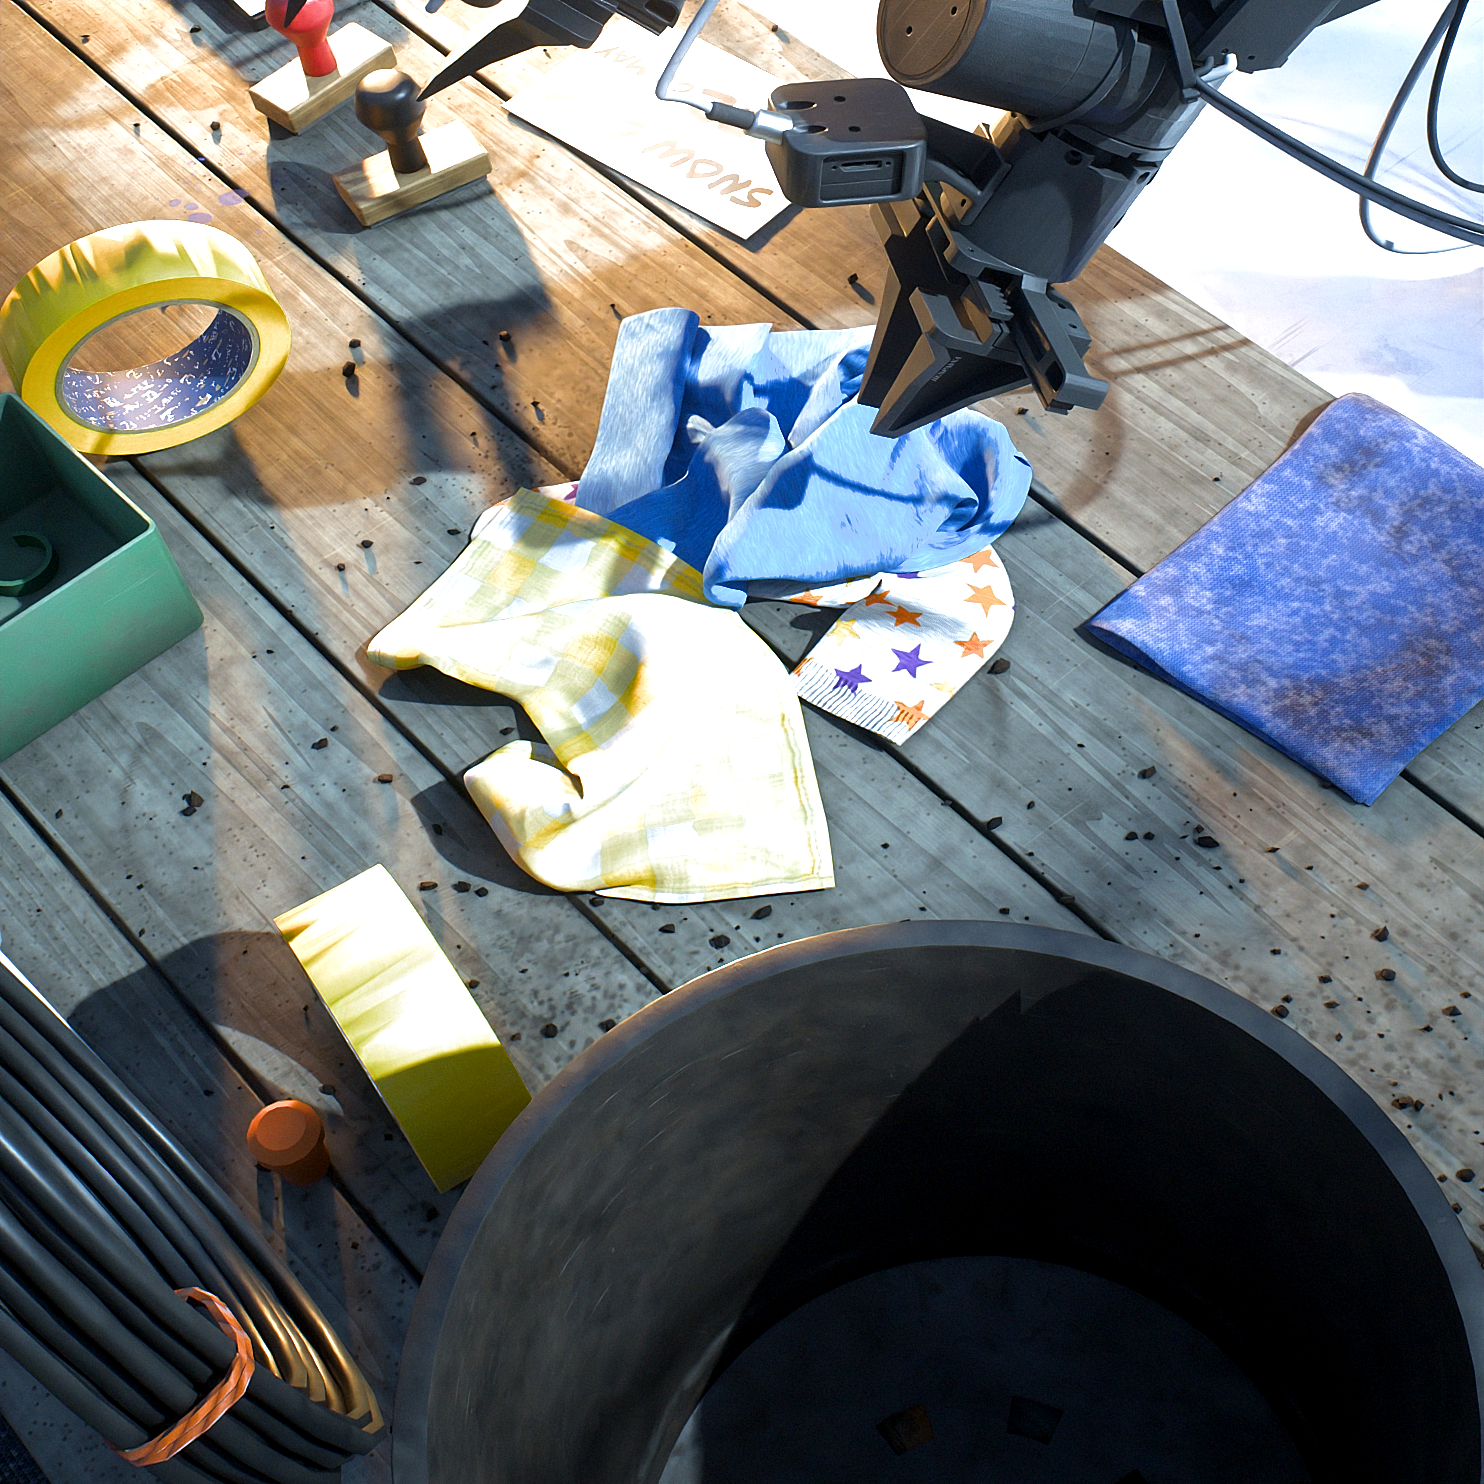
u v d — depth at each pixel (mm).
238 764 1025
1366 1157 685
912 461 1066
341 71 1266
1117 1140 784
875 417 1078
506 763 982
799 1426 830
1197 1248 803
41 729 1038
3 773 1031
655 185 1223
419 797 1009
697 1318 812
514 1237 702
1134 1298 848
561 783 976
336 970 846
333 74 1265
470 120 1265
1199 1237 797
